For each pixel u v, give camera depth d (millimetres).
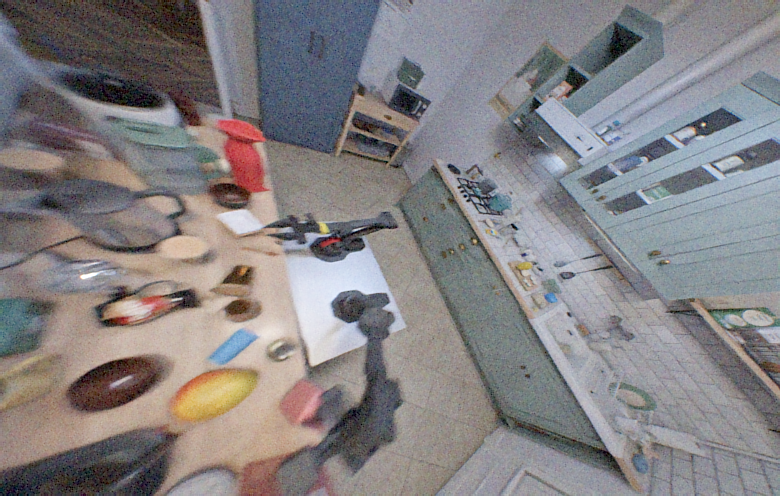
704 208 941
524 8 1688
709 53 966
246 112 2109
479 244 1669
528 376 1428
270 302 640
